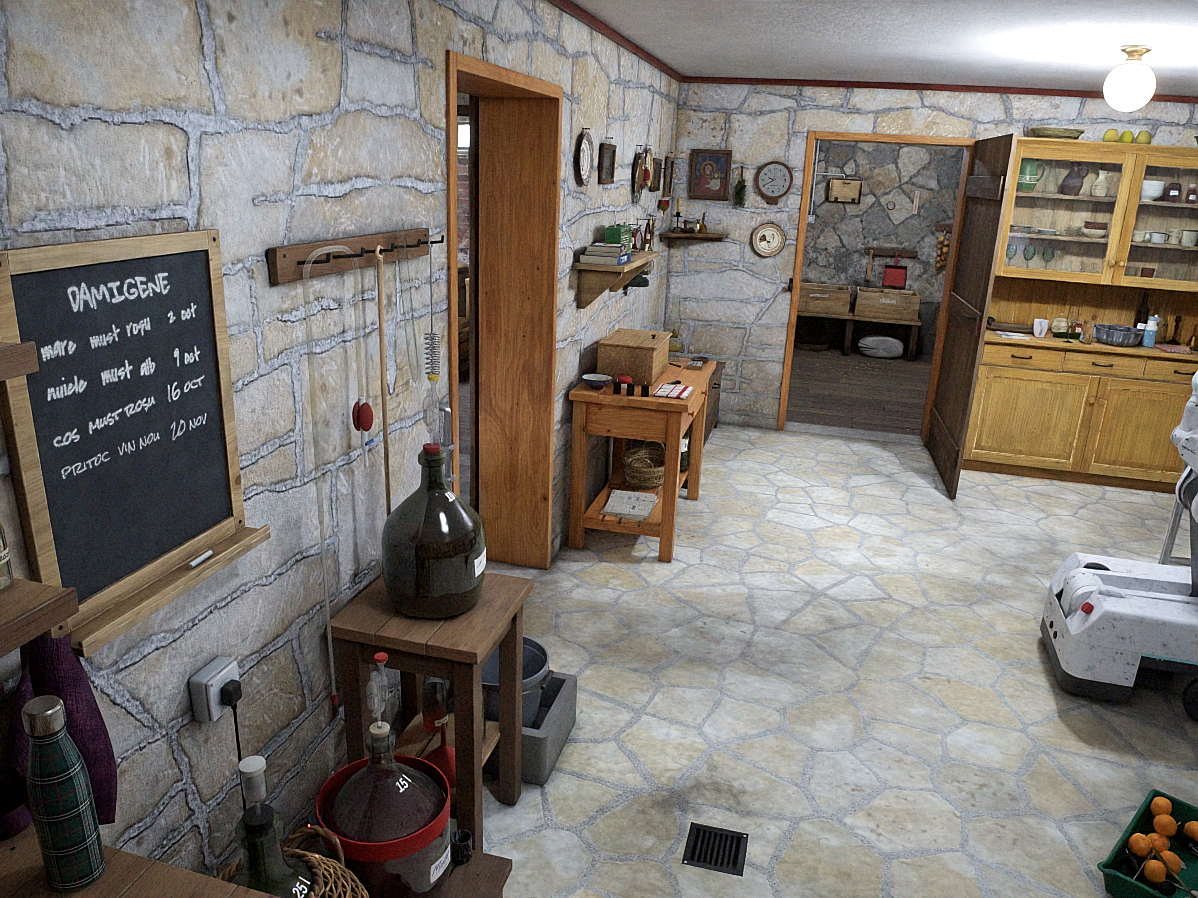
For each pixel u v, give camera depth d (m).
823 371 7.948
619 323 4.695
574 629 3.334
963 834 2.342
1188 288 4.868
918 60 4.210
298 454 1.841
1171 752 2.707
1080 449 5.128
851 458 5.509
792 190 5.574
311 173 1.757
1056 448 5.164
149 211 1.345
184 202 1.417
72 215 1.201
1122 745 2.739
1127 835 2.230
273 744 1.866
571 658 3.136
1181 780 2.574
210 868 1.688
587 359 4.112
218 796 1.694
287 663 1.889
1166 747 2.732
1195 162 4.672
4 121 1.075
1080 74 4.296
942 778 2.566
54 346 1.181
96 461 1.281
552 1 2.977
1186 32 2.996
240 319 1.597
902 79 5.030
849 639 3.339
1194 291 4.864
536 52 2.945
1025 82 4.782
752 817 2.386
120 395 1.313
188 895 1.077
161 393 1.399
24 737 1.125
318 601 1.988
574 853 2.232
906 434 6.082
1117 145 4.724
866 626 3.442
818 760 2.633
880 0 2.859
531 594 3.591
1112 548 4.282
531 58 2.908
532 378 3.566
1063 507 4.813
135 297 1.318
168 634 1.501
